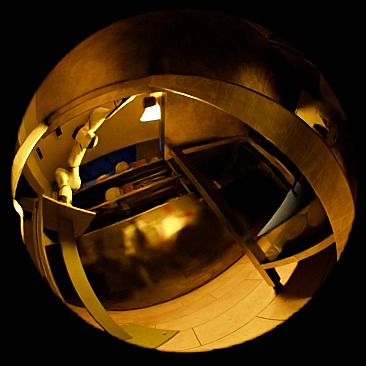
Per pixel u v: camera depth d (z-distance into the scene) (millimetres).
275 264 194
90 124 539
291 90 641
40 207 764
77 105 184
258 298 206
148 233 1113
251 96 80
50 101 83
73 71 78
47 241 597
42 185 942
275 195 1594
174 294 713
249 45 202
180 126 500
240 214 1349
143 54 177
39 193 881
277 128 74
